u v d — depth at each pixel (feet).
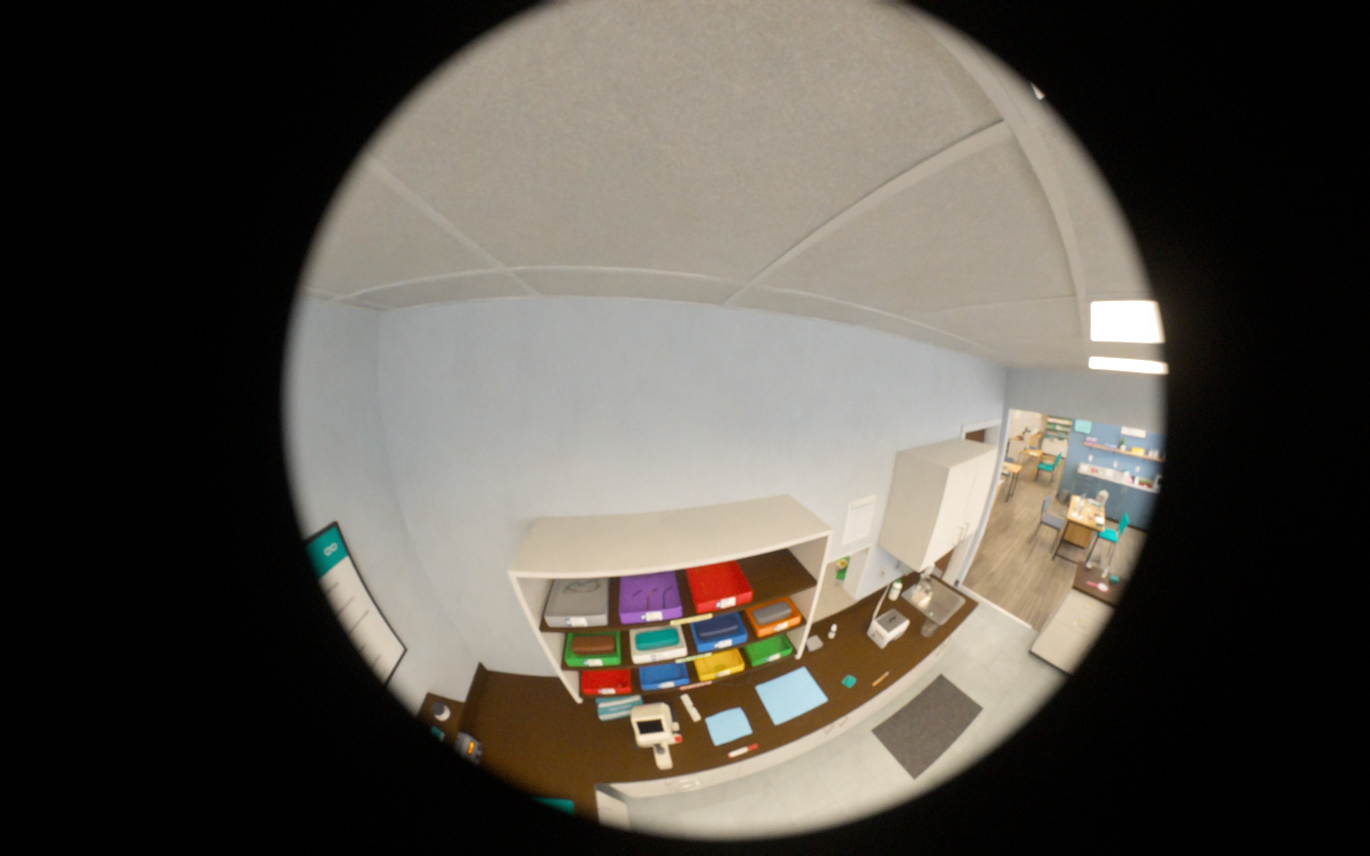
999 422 6.166
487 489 2.263
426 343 1.857
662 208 1.035
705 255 1.570
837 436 3.686
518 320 2.225
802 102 0.447
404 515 1.827
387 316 1.582
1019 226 0.636
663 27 0.221
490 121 0.351
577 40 0.207
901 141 0.500
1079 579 2.440
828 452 3.665
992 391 5.751
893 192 0.756
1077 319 1.192
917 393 4.264
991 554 8.089
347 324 1.057
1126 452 5.385
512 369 2.264
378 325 1.529
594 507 2.697
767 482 3.381
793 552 3.234
